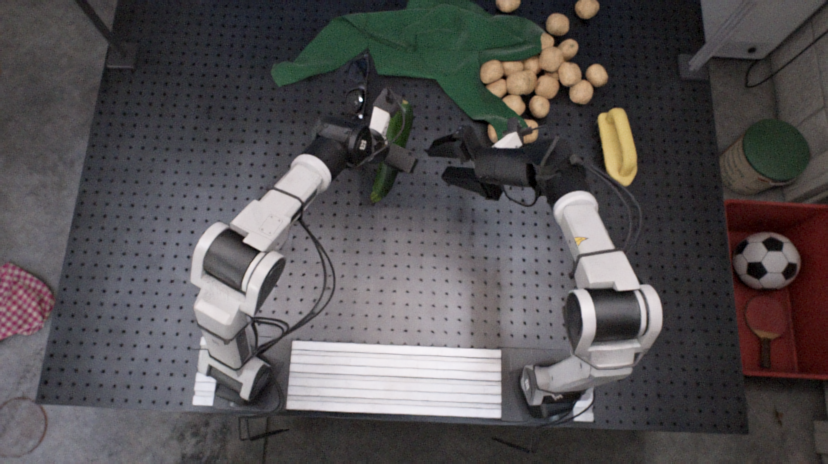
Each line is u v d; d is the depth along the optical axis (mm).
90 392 1065
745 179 1905
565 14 1313
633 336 667
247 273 677
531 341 1111
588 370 696
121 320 1101
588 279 671
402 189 1187
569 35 1296
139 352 1086
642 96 1259
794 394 1825
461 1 1310
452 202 1182
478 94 1239
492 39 1233
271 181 1184
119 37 1264
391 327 1111
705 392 1094
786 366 1844
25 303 1812
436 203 1181
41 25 2108
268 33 1277
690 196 1200
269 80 1246
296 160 781
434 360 1058
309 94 1239
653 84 1268
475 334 1112
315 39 1273
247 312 704
